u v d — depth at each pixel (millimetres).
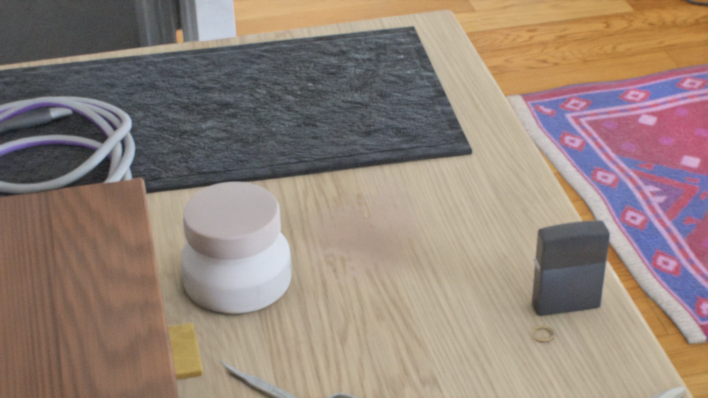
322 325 700
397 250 751
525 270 734
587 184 2057
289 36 966
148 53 950
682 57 2400
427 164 824
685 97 2270
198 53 940
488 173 814
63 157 832
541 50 2433
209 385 664
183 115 871
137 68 924
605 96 2273
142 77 914
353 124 857
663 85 2300
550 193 795
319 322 702
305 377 667
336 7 2594
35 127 863
